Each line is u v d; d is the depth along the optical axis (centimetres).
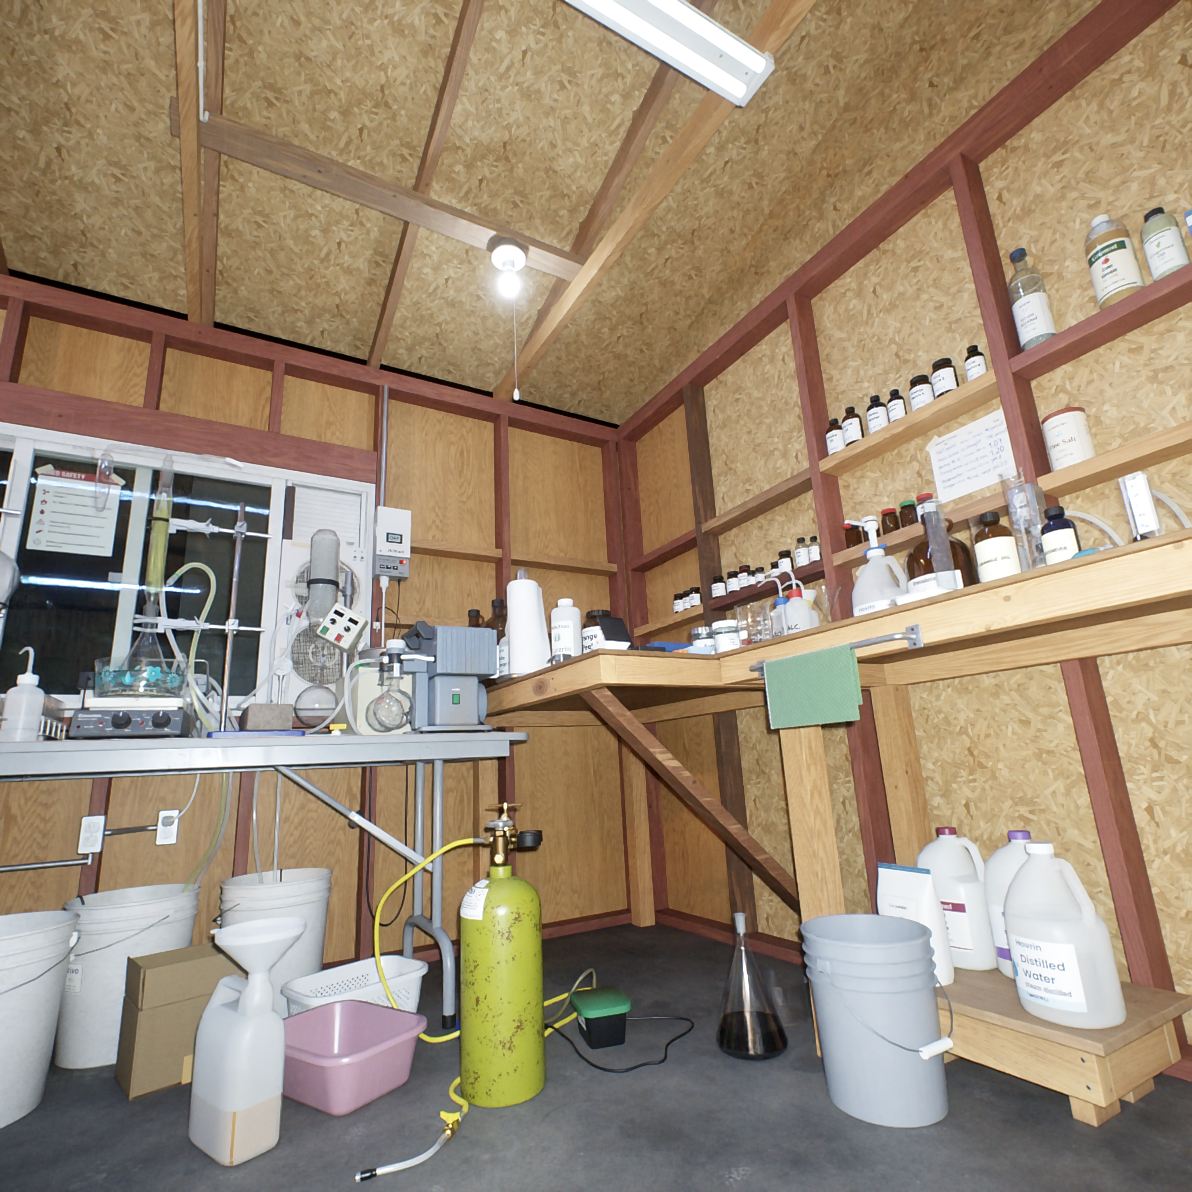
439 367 291.6
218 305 247.7
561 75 204.1
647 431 319.3
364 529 254.2
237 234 226.9
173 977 146.4
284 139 205.1
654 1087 131.3
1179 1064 124.2
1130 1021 112.5
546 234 247.7
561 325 251.4
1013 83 167.1
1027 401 162.5
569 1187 101.3
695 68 156.9
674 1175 102.9
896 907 143.0
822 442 217.2
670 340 302.7
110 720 139.7
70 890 192.5
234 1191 104.6
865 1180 99.3
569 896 269.1
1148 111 148.5
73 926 146.4
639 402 329.9
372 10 182.3
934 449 187.5
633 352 304.8
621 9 144.6
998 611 100.7
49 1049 139.6
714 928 239.0
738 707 230.0
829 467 209.5
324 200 222.7
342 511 252.5
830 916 140.4
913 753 171.0
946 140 182.3
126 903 162.6
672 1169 104.4
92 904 178.1
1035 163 169.4
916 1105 113.0
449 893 245.7
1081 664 144.5
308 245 234.7
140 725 141.3
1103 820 137.8
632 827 272.9
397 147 212.9
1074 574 92.0
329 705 226.4
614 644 145.9
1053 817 153.9
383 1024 149.6
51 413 210.6
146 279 234.4
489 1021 129.6
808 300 232.8
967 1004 123.7
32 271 224.9
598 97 211.3
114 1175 110.7
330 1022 154.6
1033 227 168.6
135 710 142.9
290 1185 105.5
